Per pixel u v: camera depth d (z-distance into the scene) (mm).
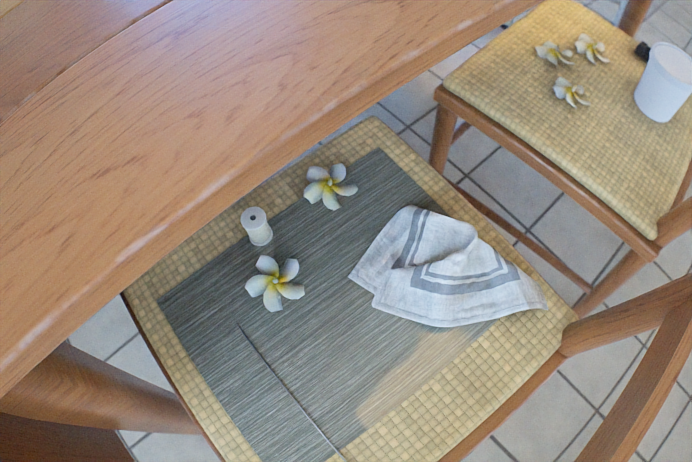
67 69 281
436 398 455
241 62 263
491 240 532
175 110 248
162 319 502
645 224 534
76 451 429
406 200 558
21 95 271
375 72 255
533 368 464
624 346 897
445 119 708
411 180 570
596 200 574
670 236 511
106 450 503
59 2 328
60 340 210
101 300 217
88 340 947
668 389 226
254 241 531
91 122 250
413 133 1166
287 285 510
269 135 236
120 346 942
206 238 546
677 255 986
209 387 467
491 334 482
